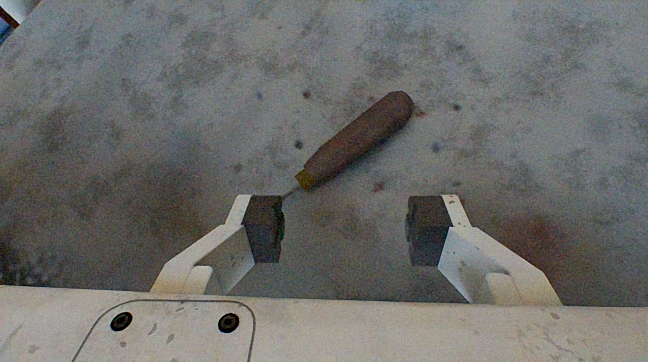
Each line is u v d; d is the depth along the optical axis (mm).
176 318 61
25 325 62
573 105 140
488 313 59
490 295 71
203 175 160
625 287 115
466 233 86
